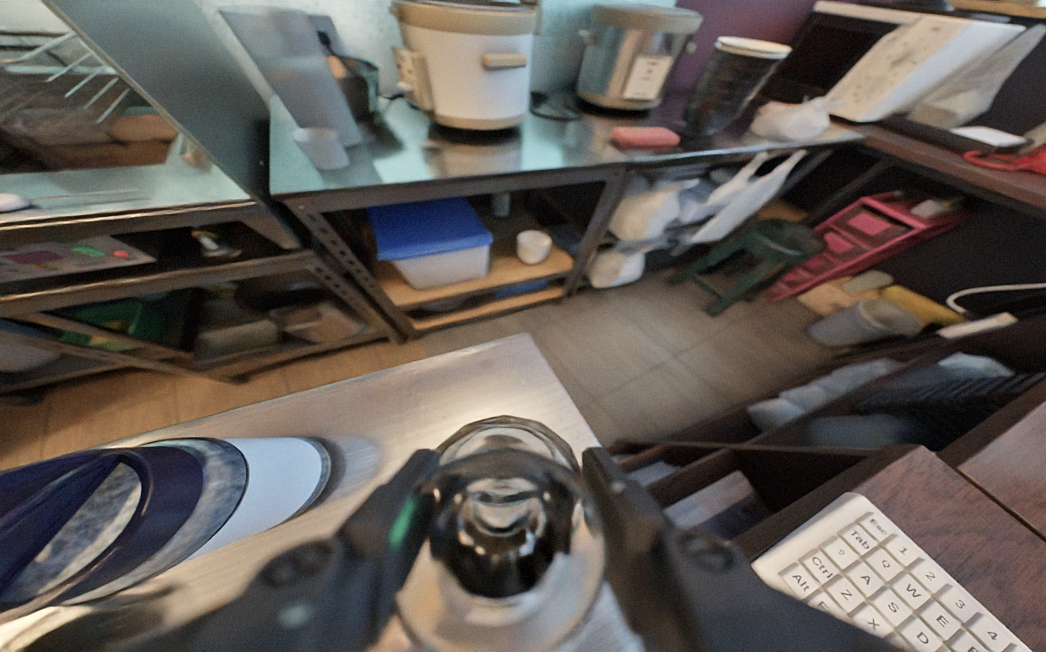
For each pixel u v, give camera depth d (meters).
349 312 0.863
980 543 0.219
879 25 0.806
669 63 0.687
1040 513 0.235
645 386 1.086
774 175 0.830
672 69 0.732
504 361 0.285
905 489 0.239
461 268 0.849
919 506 0.232
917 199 1.035
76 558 0.102
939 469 0.252
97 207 0.383
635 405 1.035
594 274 1.169
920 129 0.882
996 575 0.207
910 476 0.246
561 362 1.123
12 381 0.783
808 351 1.256
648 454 0.647
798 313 1.401
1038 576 0.208
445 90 0.543
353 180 0.478
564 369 1.105
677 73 0.986
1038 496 0.244
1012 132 0.930
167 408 0.905
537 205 1.288
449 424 0.243
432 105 0.575
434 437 0.236
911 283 1.261
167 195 0.412
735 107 0.670
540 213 1.417
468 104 0.563
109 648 0.155
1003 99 0.922
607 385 1.076
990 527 0.226
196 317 1.121
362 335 0.952
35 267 0.429
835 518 0.211
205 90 0.423
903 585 0.186
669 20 0.620
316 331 0.837
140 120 0.575
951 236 1.117
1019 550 0.218
